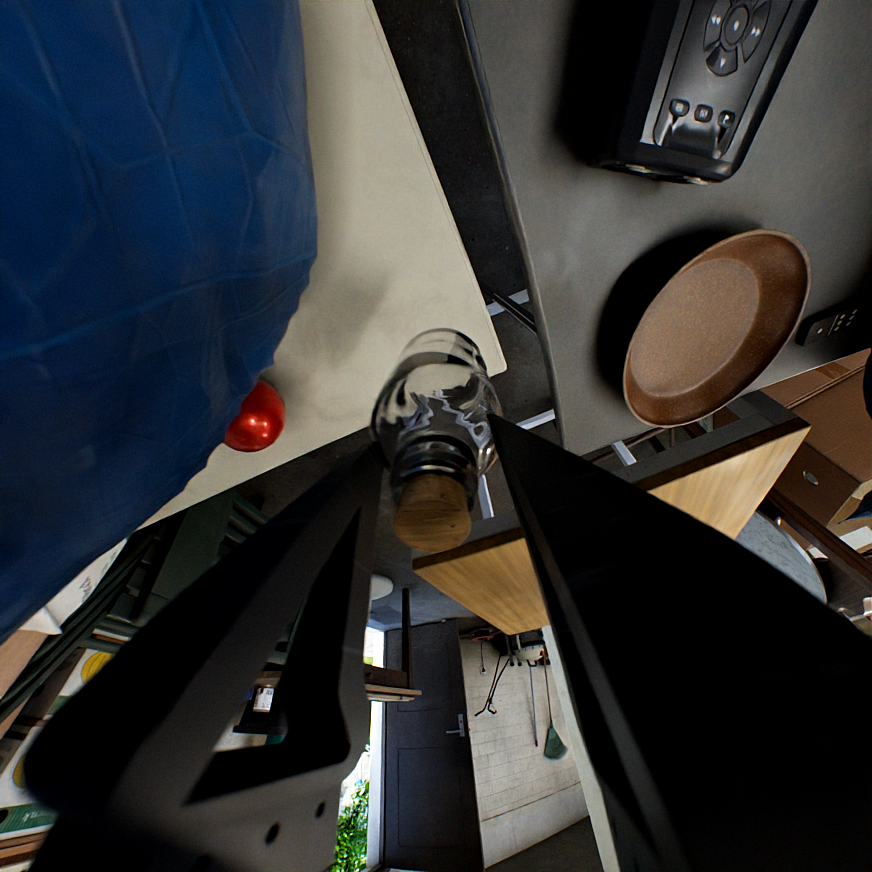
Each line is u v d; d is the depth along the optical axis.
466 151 0.594
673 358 0.202
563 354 0.203
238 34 0.054
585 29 0.091
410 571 2.048
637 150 0.097
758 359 0.191
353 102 0.121
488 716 3.118
